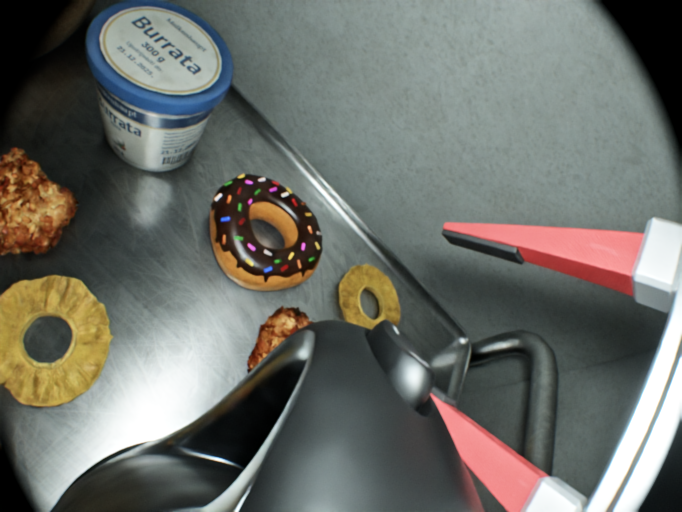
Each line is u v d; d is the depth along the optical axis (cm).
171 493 7.5
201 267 25.6
